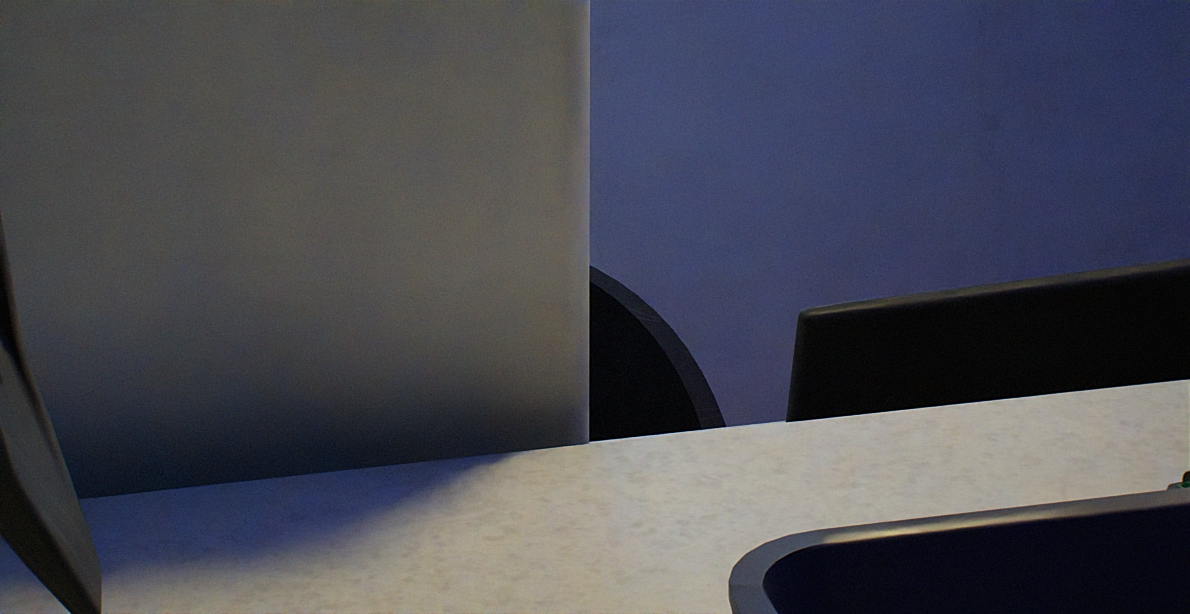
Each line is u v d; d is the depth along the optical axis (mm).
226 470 785
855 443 780
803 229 2327
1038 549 622
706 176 2295
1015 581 623
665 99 2266
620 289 1577
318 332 771
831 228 2331
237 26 726
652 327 1556
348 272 765
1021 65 2315
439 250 767
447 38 739
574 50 749
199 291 759
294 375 776
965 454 772
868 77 2293
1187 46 2337
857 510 743
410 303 773
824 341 849
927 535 617
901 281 2359
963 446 776
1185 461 765
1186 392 805
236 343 768
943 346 862
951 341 861
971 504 744
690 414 1530
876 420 793
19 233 741
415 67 741
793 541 614
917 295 852
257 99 737
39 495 428
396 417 788
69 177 737
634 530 736
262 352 771
